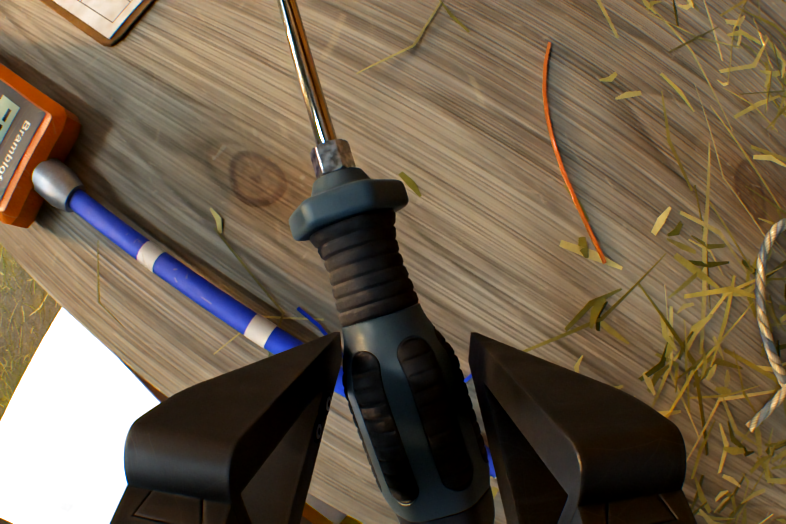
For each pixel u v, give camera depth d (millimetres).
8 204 234
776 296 274
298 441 112
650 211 276
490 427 121
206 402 83
